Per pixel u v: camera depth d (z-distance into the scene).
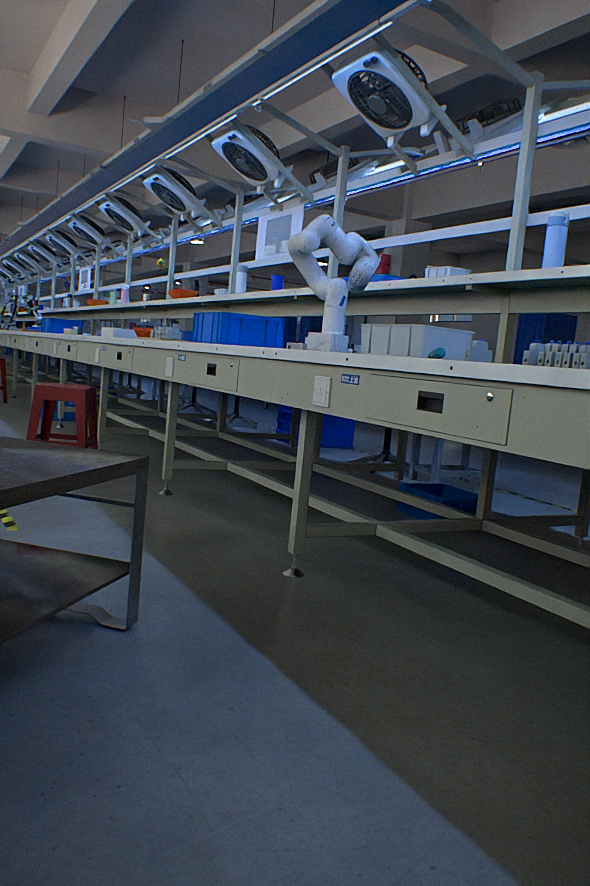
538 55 5.755
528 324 8.550
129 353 3.760
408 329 2.038
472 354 1.936
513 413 1.438
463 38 5.371
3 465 1.492
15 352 8.036
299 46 2.827
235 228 4.940
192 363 2.974
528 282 2.486
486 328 16.150
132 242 7.205
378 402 1.834
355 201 10.206
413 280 2.892
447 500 3.377
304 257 2.655
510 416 1.444
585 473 3.107
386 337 2.121
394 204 10.537
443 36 5.280
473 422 1.533
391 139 3.125
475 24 5.408
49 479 1.395
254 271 19.221
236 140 3.916
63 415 5.821
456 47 5.401
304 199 4.120
